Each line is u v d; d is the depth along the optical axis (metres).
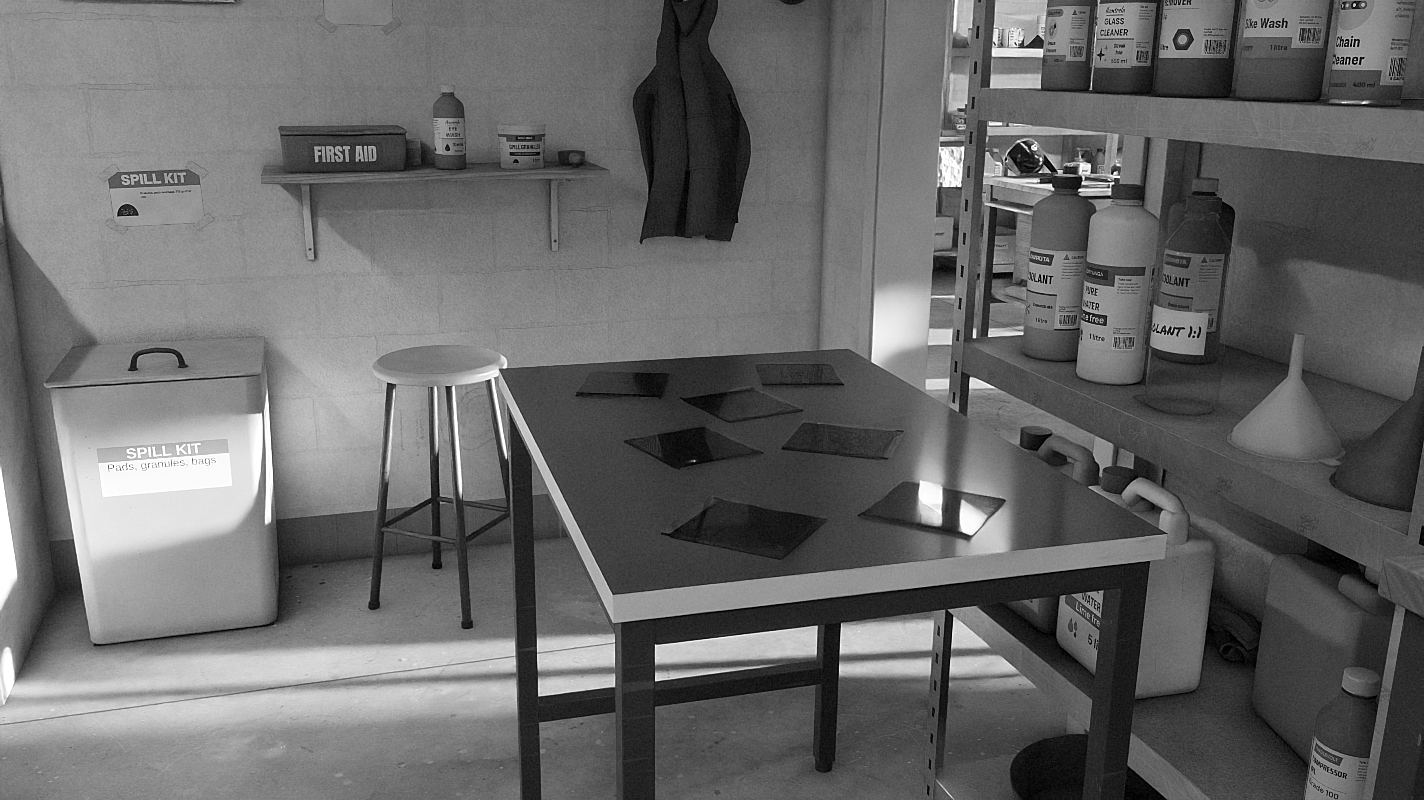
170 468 2.680
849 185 3.217
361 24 2.908
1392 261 1.609
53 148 2.778
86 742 2.364
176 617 2.774
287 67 2.884
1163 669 1.628
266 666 2.665
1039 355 1.791
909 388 1.874
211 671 2.640
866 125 3.093
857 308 3.224
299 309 3.031
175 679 2.605
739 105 3.240
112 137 2.809
